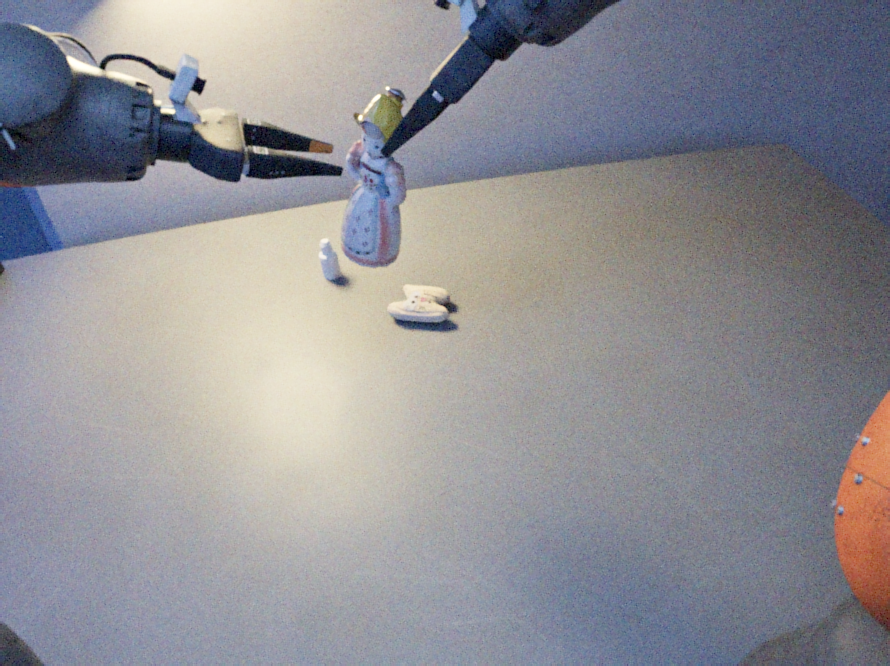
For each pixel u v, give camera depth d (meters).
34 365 1.031
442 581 0.699
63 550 0.755
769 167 1.338
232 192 1.413
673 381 0.895
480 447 0.836
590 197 1.287
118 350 1.042
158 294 1.154
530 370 0.934
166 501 0.805
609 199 1.277
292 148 0.681
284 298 1.112
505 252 1.163
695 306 1.012
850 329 0.943
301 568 0.722
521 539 0.730
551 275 1.101
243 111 1.303
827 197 1.234
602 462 0.802
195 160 0.593
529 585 0.687
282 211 1.343
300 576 0.715
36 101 0.471
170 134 0.581
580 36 1.341
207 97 1.268
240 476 0.828
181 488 0.819
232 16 1.178
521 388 0.909
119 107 0.536
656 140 1.544
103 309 1.134
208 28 1.182
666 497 0.755
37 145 0.501
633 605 0.658
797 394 0.856
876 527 0.297
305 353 1.000
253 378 0.966
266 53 1.238
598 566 0.696
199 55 1.211
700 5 1.340
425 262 1.159
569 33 0.543
